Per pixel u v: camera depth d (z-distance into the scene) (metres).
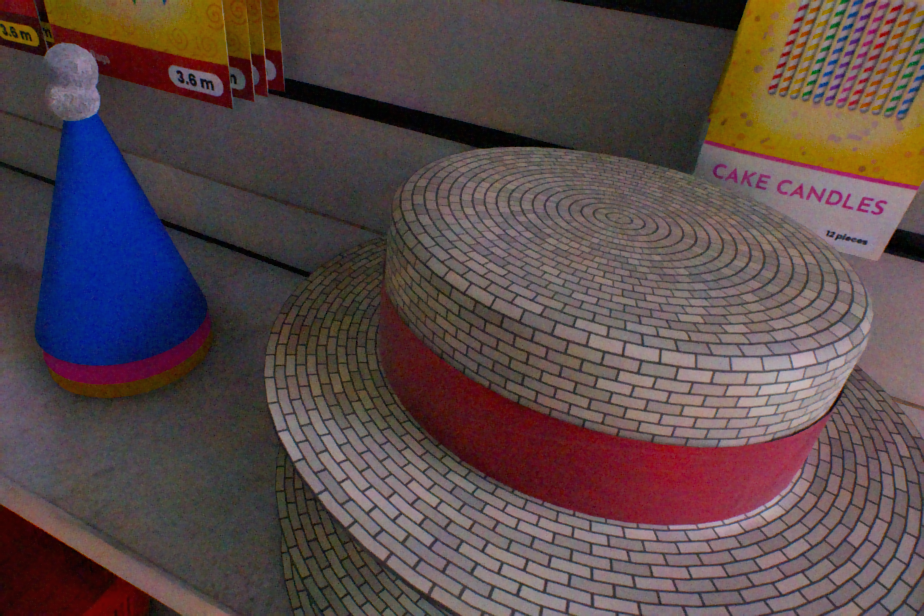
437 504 0.212
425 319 0.220
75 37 0.441
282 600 0.308
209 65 0.405
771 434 0.198
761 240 0.245
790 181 0.292
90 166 0.361
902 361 0.372
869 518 0.225
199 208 0.577
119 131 0.574
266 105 0.486
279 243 0.554
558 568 0.197
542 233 0.231
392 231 0.238
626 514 0.211
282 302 0.517
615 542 0.207
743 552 0.209
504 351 0.197
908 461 0.250
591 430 0.195
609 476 0.203
